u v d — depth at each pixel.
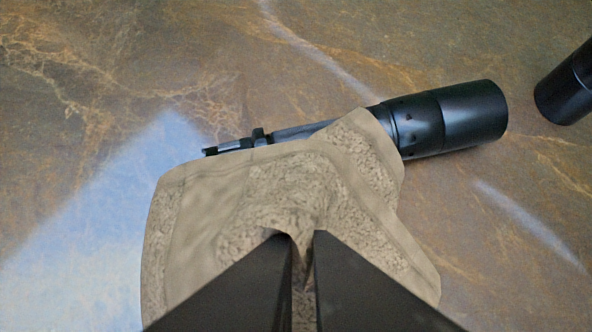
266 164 0.159
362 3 0.244
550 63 0.235
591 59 0.175
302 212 0.123
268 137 0.182
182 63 0.225
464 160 0.209
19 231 0.188
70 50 0.226
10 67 0.221
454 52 0.234
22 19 0.234
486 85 0.186
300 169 0.146
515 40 0.240
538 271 0.189
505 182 0.206
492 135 0.189
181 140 0.208
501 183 0.205
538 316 0.182
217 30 0.233
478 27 0.242
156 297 0.142
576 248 0.194
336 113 0.216
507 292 0.186
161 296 0.138
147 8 0.238
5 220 0.189
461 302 0.184
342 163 0.161
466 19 0.244
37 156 0.202
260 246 0.115
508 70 0.231
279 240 0.122
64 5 0.238
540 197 0.203
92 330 0.173
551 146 0.214
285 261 0.102
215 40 0.231
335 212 0.155
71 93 0.216
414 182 0.204
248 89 0.220
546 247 0.194
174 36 0.231
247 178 0.157
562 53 0.238
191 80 0.221
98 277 0.182
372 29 0.237
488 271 0.189
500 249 0.193
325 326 0.059
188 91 0.218
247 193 0.148
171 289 0.133
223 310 0.067
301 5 0.242
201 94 0.218
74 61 0.223
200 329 0.060
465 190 0.203
